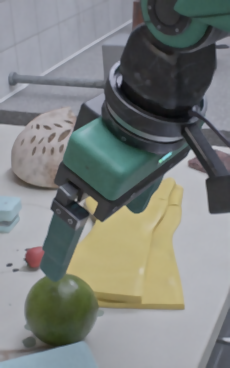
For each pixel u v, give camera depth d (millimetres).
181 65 353
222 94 1190
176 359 548
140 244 701
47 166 851
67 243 419
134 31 359
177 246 718
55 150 855
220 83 1253
